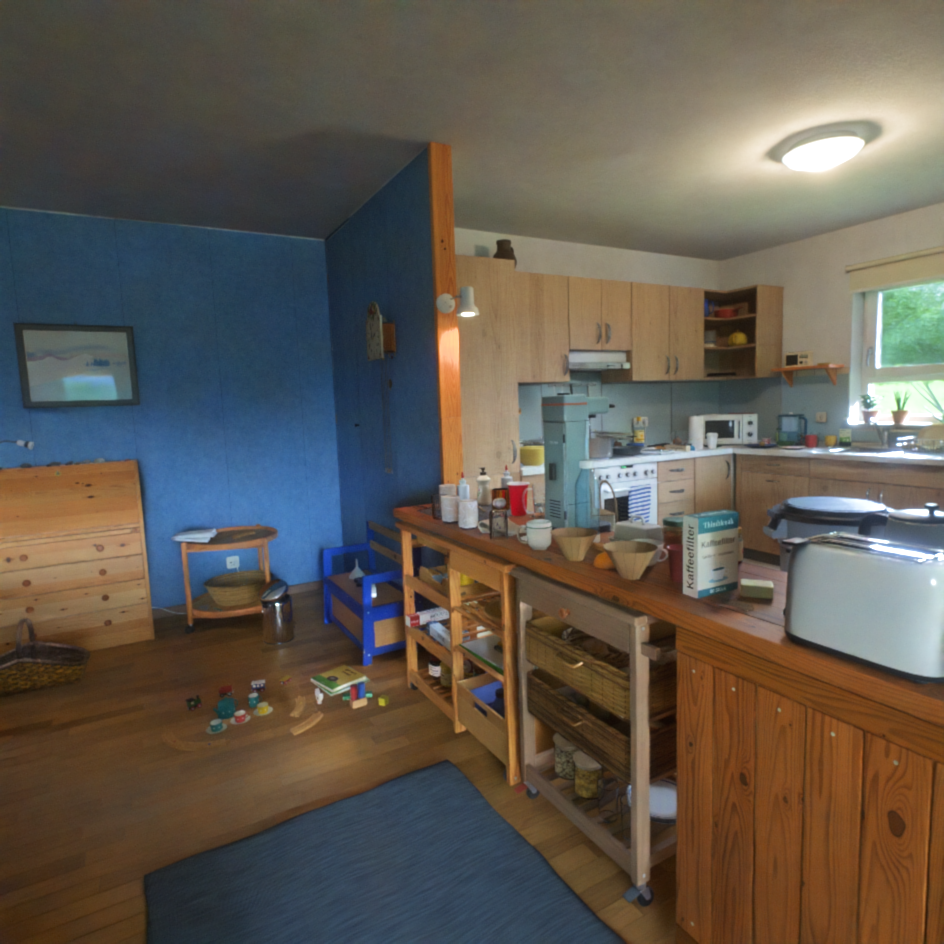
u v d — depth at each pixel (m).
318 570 4.437
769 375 4.916
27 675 2.897
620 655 1.741
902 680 0.968
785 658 1.115
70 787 2.154
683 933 1.404
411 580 2.684
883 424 4.320
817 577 1.074
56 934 1.541
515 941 1.467
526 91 2.341
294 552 4.340
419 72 2.181
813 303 4.721
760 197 3.703
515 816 1.919
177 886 1.670
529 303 4.034
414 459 3.216
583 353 4.369
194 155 2.812
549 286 4.103
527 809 1.951
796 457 4.344
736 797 1.243
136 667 3.164
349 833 1.861
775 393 5.054
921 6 1.907
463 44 2.021
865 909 1.028
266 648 3.355
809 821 1.105
